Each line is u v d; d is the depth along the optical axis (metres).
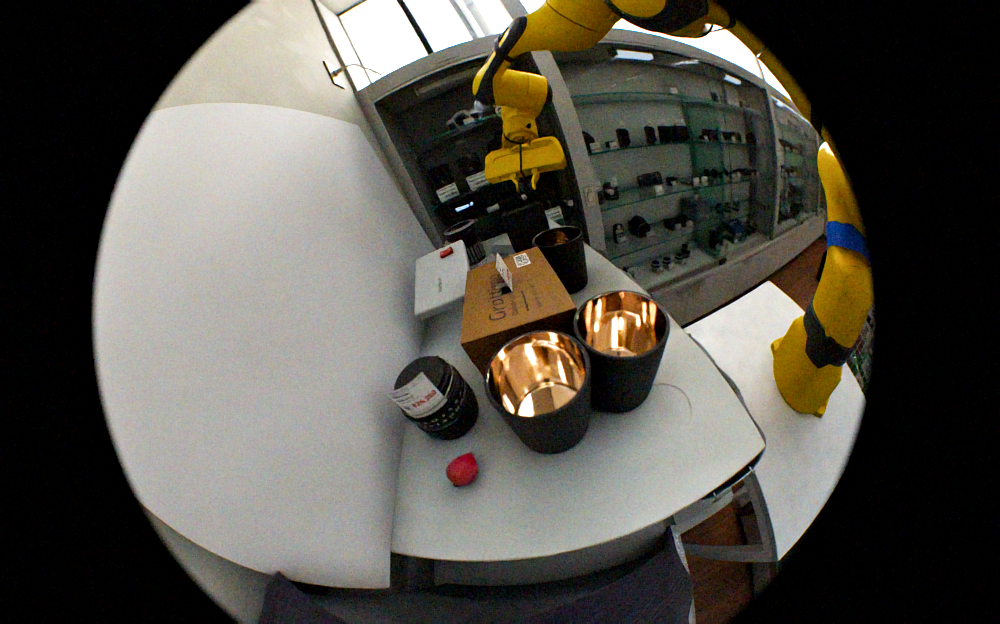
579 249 0.321
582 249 0.327
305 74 0.219
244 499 0.065
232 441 0.081
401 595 0.108
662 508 0.106
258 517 0.066
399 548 0.149
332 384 0.203
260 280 0.153
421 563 0.207
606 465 0.161
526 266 0.296
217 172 0.095
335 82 0.339
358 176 0.399
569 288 0.357
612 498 0.136
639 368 0.143
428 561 0.221
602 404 0.195
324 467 0.148
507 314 0.232
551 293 0.231
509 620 0.065
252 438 0.099
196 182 0.071
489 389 0.169
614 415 0.194
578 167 0.691
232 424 0.088
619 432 0.179
